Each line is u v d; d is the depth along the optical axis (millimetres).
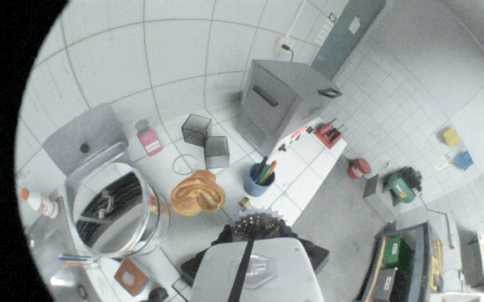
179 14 205
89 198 106
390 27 978
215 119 545
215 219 353
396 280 1038
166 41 241
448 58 708
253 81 362
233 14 306
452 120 995
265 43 502
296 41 613
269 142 454
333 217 1525
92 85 146
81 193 100
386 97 1480
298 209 475
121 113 271
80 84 114
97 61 124
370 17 846
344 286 1091
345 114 1972
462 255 598
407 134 1506
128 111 289
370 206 1863
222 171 439
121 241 113
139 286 156
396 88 1340
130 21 127
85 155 200
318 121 880
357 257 1338
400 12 784
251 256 107
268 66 334
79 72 95
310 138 735
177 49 284
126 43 160
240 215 200
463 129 916
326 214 1510
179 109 456
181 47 288
